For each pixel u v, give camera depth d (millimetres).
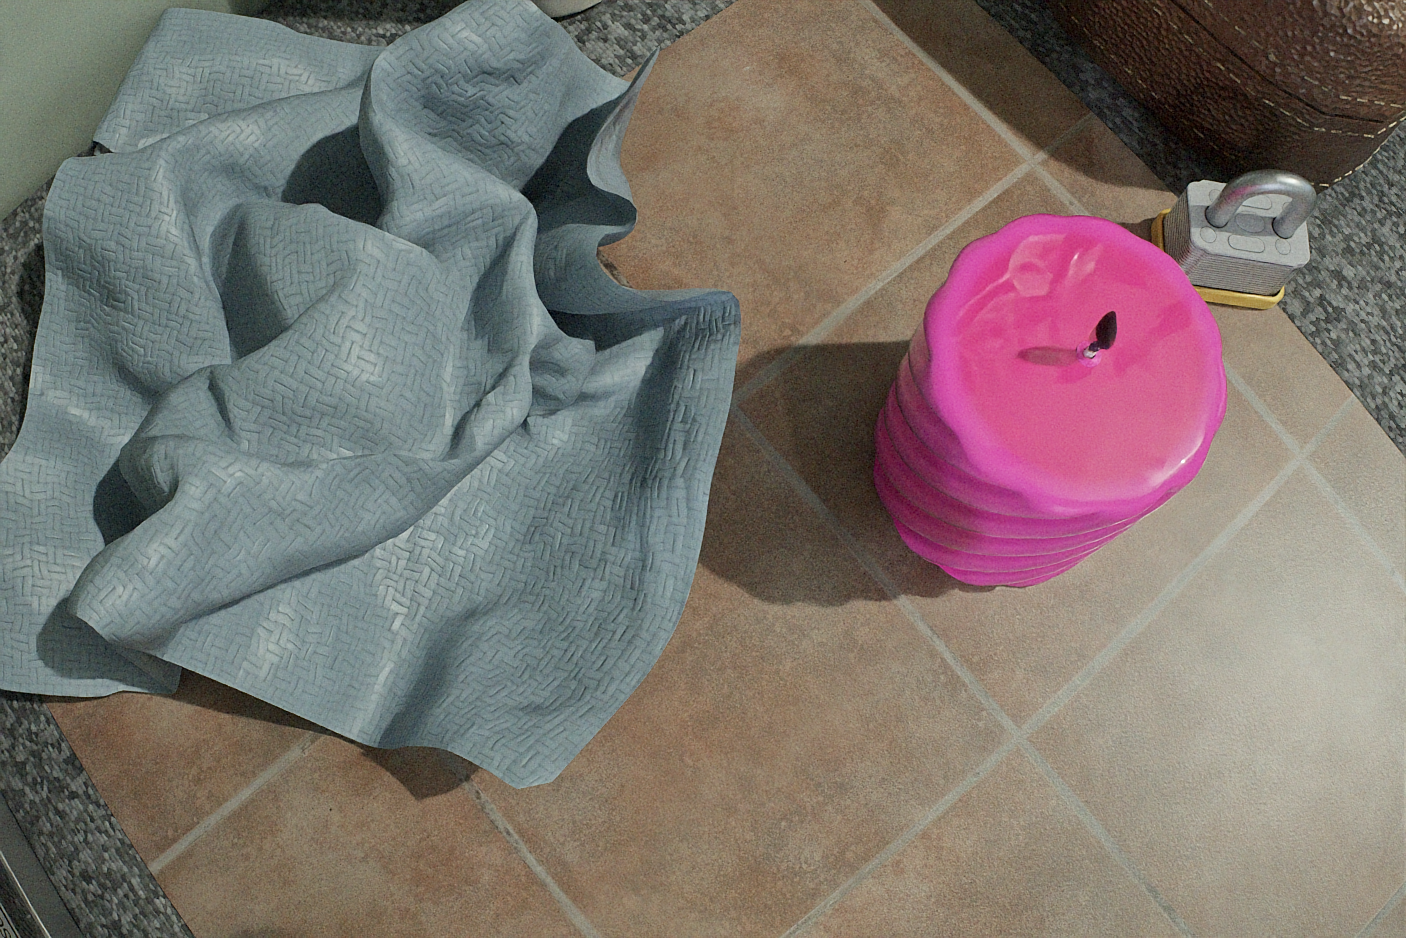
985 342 255
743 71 375
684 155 367
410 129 312
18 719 324
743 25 379
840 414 345
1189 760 318
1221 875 309
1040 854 312
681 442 313
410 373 294
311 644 302
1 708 325
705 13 382
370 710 319
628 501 318
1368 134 316
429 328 299
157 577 247
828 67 375
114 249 308
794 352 350
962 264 261
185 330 319
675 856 314
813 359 349
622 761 321
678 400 318
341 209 354
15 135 349
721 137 368
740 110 371
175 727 323
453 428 302
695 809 317
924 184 364
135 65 346
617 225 311
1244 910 306
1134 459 249
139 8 349
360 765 320
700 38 378
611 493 323
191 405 292
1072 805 316
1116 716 322
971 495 265
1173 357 254
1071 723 322
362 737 317
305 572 303
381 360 288
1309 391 346
